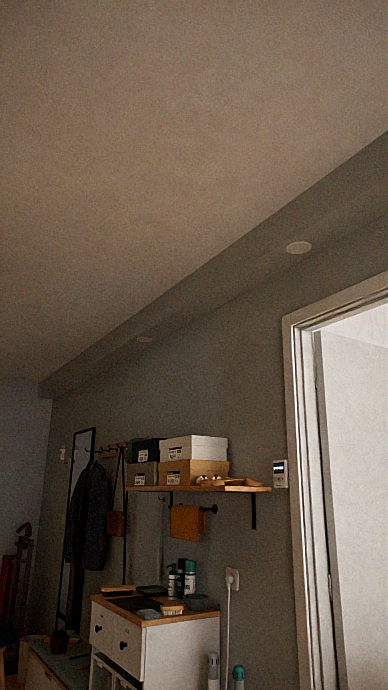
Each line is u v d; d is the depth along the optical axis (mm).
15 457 4874
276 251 1972
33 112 1495
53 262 2453
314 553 1761
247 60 1307
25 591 4057
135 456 2645
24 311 3126
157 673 1926
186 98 1430
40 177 1796
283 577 1837
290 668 1740
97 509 3257
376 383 2153
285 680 1751
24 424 4997
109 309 3069
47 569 4349
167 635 1983
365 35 1238
